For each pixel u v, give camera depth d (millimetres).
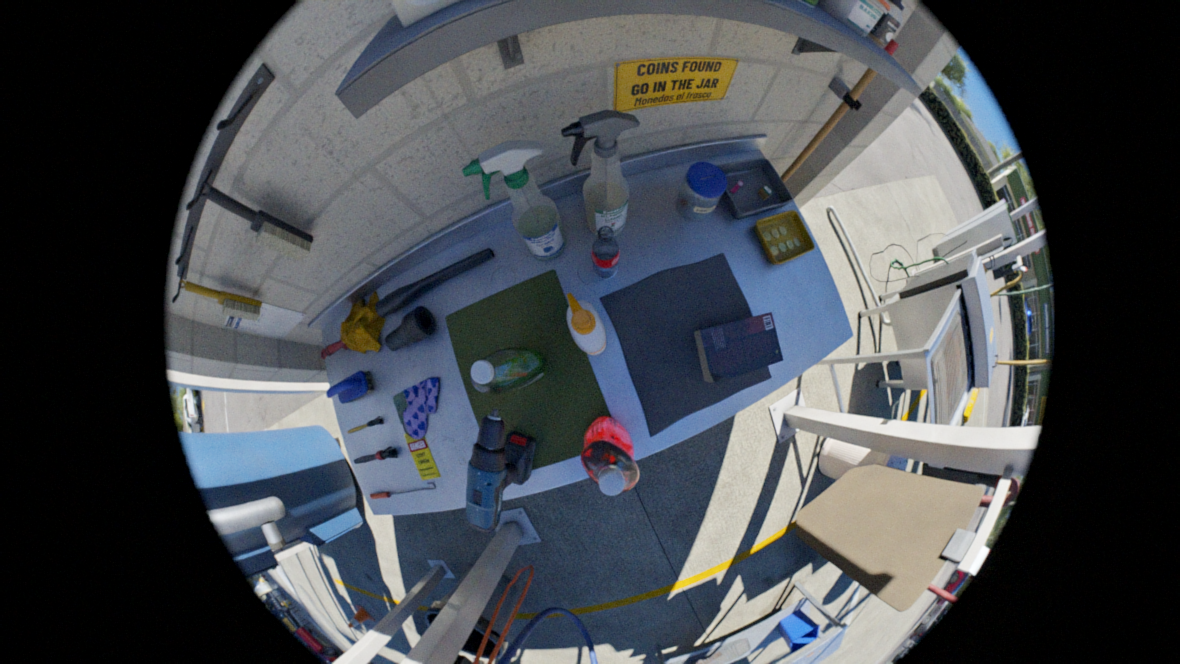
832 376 1169
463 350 552
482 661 938
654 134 516
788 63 324
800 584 1099
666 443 528
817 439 1362
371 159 273
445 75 222
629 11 98
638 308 569
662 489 1334
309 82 84
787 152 717
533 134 409
